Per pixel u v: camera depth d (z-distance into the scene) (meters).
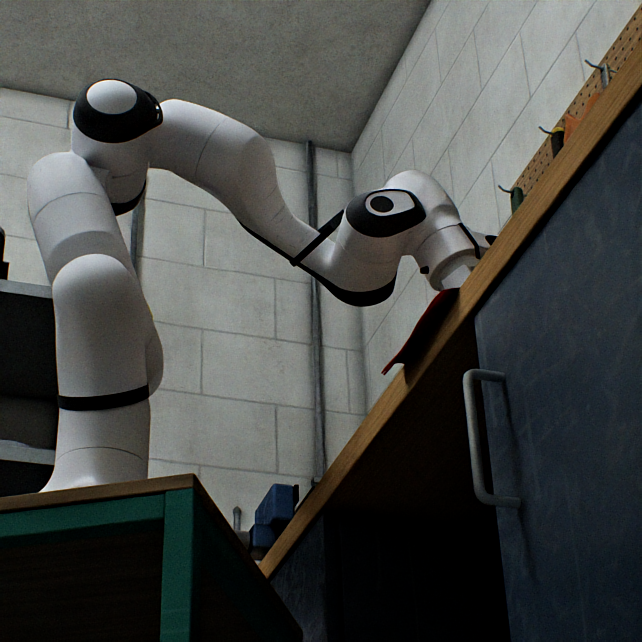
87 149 1.782
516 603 1.111
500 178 2.841
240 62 3.639
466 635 1.636
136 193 1.872
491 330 1.245
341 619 1.606
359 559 1.646
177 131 1.825
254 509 3.230
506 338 1.209
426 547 1.686
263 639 1.522
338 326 3.614
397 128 3.582
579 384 1.059
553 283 1.132
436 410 1.460
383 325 3.454
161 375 1.714
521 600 1.103
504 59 2.917
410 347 1.419
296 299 3.619
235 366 3.438
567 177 1.123
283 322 3.563
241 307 3.547
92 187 1.733
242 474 3.272
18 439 3.134
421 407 1.453
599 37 2.481
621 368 0.998
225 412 3.354
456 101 3.171
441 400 1.441
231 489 3.240
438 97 3.299
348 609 1.604
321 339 3.572
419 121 3.413
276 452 3.337
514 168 2.776
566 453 1.064
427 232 1.794
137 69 3.651
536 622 1.071
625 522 0.960
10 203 3.494
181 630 1.162
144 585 1.444
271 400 3.417
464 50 3.169
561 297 1.113
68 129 3.691
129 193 1.856
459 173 3.082
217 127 1.824
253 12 3.482
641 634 0.918
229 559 1.333
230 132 1.822
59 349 1.571
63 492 1.266
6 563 1.381
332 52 3.616
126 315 1.554
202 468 3.247
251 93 3.746
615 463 0.986
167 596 1.183
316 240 1.847
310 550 1.704
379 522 1.684
